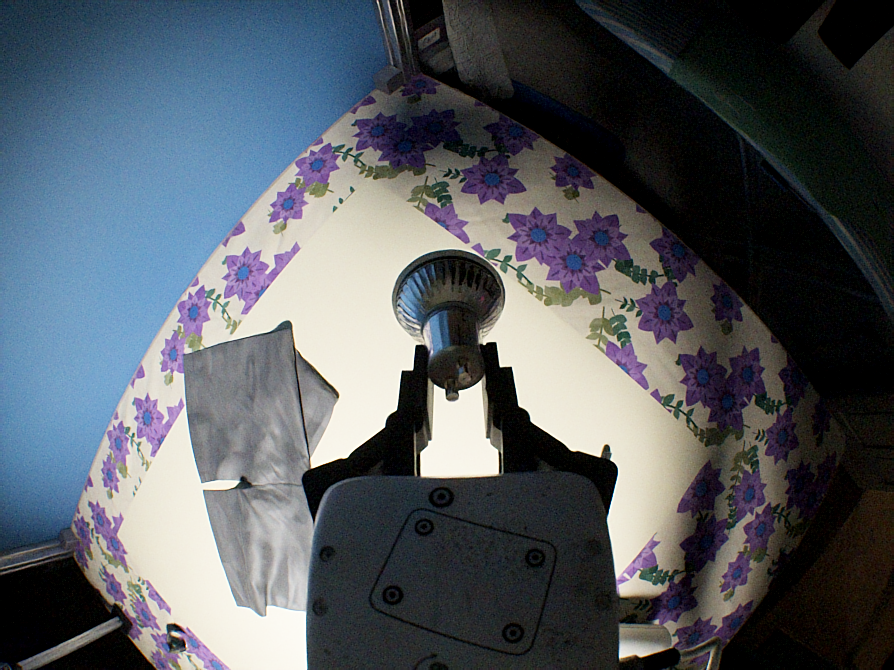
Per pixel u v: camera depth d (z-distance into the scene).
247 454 0.455
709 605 0.376
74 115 0.185
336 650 0.073
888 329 0.594
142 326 0.461
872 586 0.799
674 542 0.405
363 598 0.085
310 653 0.073
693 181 0.972
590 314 0.466
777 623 0.899
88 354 0.376
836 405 0.840
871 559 0.851
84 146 0.219
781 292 0.984
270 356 0.473
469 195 0.504
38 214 0.207
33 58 0.100
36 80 0.118
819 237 0.687
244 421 0.463
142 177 0.318
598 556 0.093
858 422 0.771
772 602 0.933
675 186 1.055
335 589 0.088
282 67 0.378
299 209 0.518
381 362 0.471
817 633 0.823
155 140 0.301
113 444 0.474
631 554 0.407
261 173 0.496
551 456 0.135
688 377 0.443
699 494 0.414
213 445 0.461
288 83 0.408
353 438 0.456
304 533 0.427
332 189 0.520
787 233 0.793
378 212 0.507
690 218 1.119
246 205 0.516
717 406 0.433
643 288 0.468
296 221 0.515
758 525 0.393
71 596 0.678
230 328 0.493
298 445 0.444
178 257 0.456
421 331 0.186
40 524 0.351
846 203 0.333
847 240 0.343
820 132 0.358
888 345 0.620
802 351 1.053
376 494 0.114
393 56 0.502
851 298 0.695
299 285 0.496
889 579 0.767
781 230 0.807
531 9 0.796
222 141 0.391
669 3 0.424
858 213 0.329
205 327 0.496
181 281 0.490
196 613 0.415
